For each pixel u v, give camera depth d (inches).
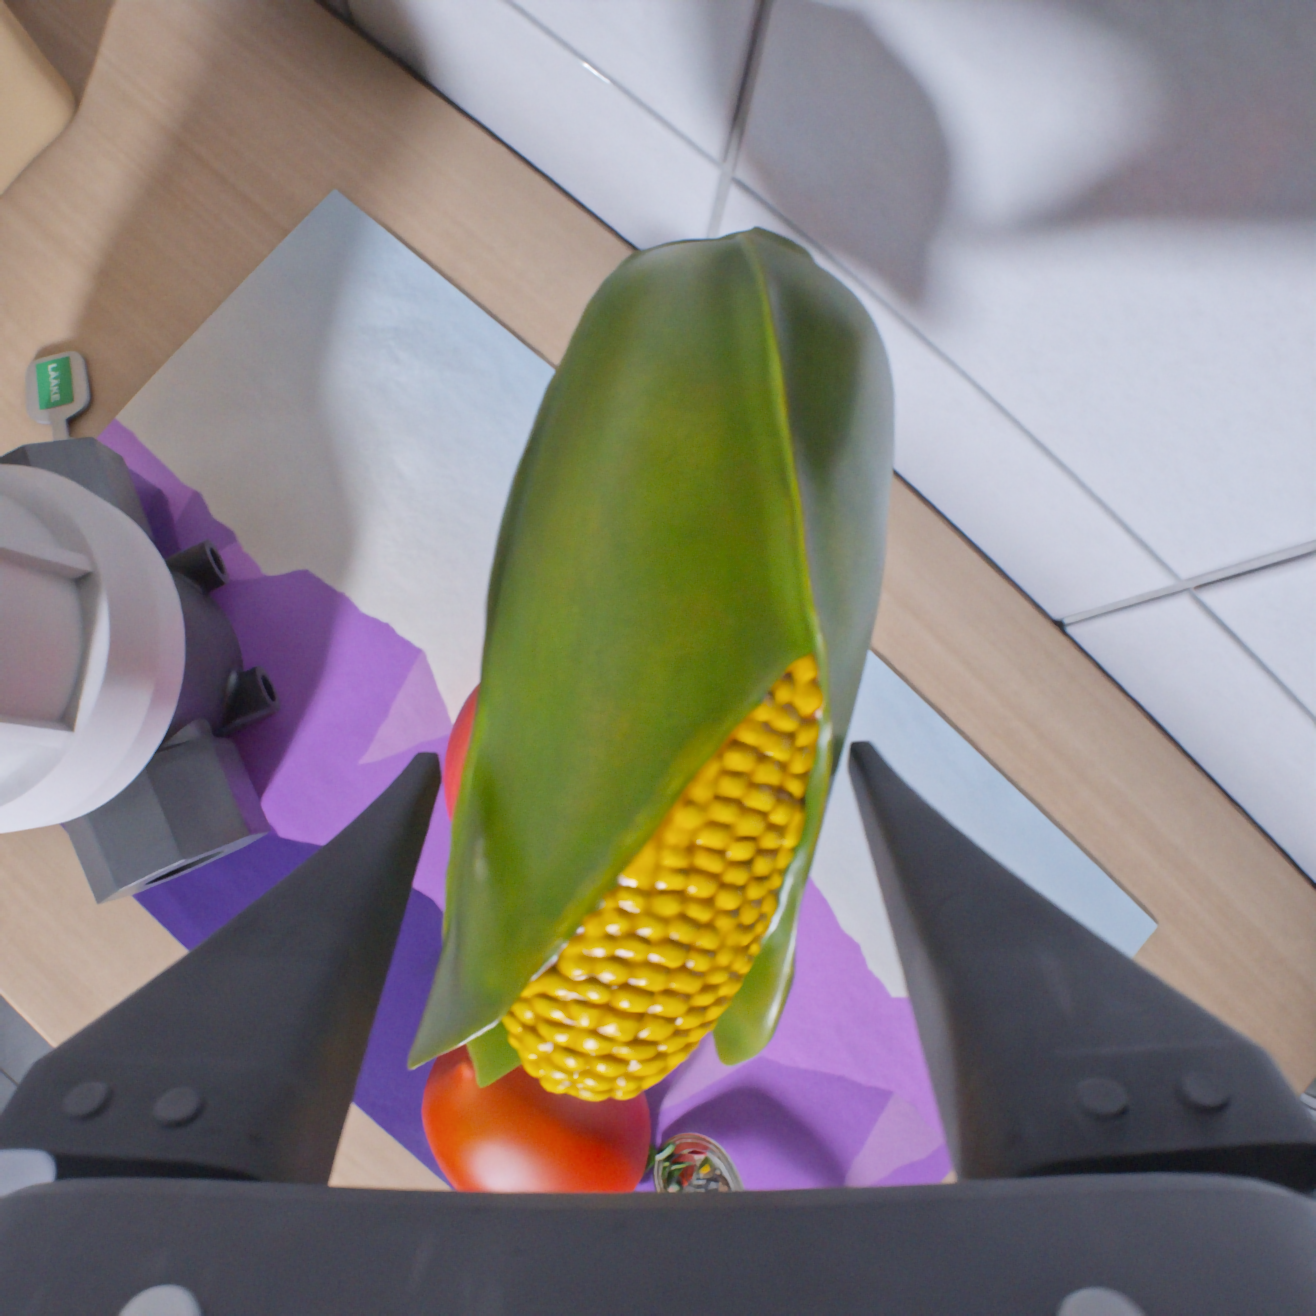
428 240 12.27
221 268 12.22
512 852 5.70
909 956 4.67
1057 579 11.46
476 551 12.15
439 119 12.32
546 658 5.72
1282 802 11.38
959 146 6.97
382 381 12.18
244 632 12.08
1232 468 7.59
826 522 5.47
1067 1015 3.80
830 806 12.15
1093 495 9.60
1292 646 8.84
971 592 12.28
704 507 5.44
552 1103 9.46
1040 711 12.25
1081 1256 2.59
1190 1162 3.21
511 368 12.21
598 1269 2.67
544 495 5.94
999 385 9.18
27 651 7.11
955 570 12.28
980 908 4.52
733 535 5.43
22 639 7.03
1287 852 12.32
